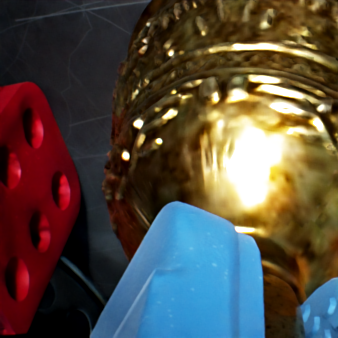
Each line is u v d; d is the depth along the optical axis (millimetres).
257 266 81
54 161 183
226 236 82
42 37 176
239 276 78
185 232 80
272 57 130
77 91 183
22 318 153
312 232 117
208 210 115
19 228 160
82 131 189
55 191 189
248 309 74
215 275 75
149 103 128
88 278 212
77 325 226
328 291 100
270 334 89
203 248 78
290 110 120
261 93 121
